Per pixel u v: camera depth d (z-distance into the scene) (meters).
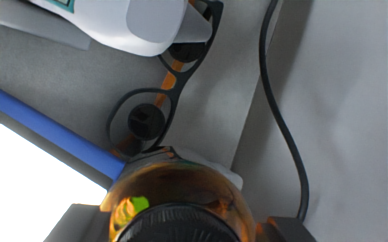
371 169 0.461
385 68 0.462
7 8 0.322
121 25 0.226
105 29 0.229
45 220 0.311
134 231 0.099
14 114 0.329
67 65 0.401
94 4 0.232
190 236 0.097
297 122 0.534
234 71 0.476
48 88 0.399
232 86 0.480
